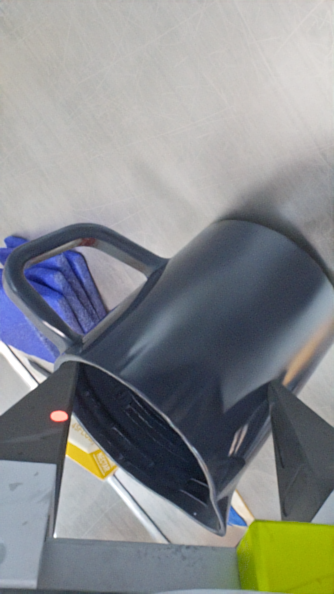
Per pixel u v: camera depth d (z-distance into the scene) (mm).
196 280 207
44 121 300
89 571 110
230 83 203
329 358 265
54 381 172
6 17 266
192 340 186
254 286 206
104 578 110
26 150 332
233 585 113
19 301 207
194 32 200
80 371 234
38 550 108
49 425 149
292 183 213
